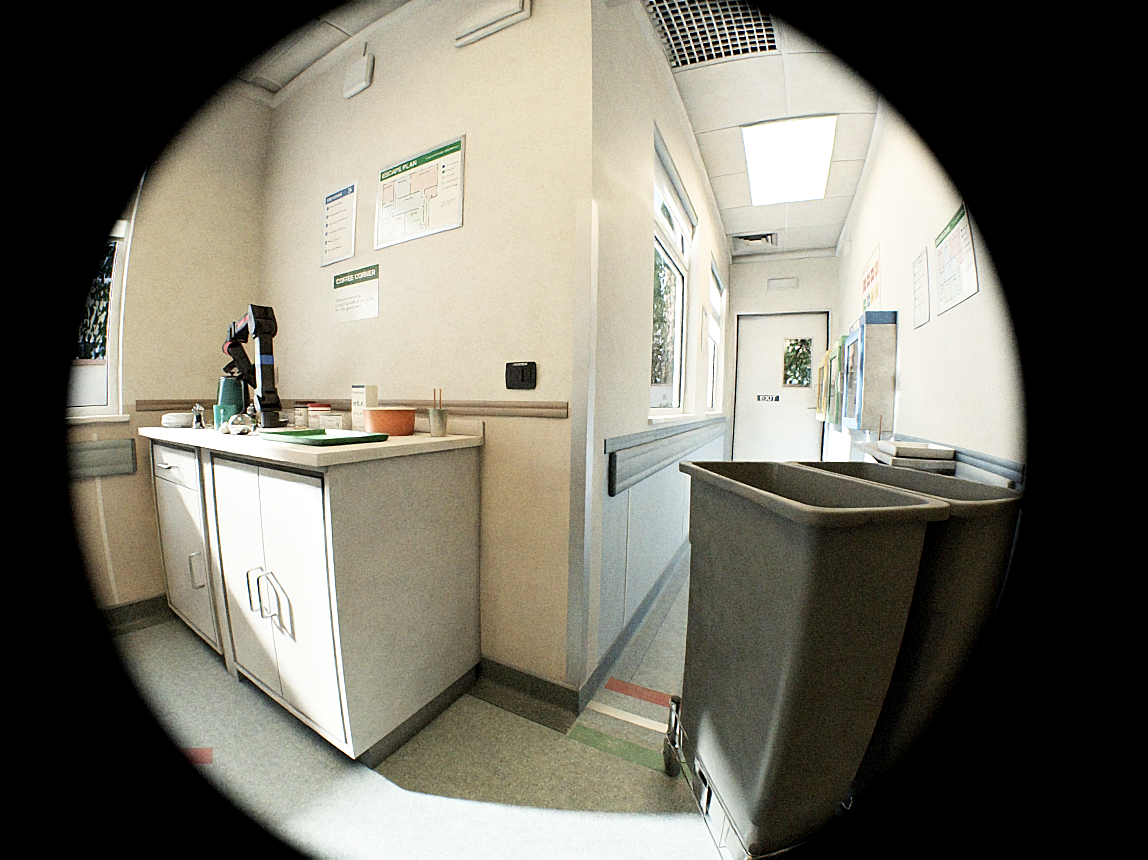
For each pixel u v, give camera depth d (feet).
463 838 2.812
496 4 3.954
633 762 3.630
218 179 5.923
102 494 4.886
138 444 5.345
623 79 4.482
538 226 4.101
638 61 4.980
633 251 4.976
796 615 1.932
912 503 2.030
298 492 3.278
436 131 4.662
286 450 3.067
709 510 2.866
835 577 1.851
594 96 3.773
